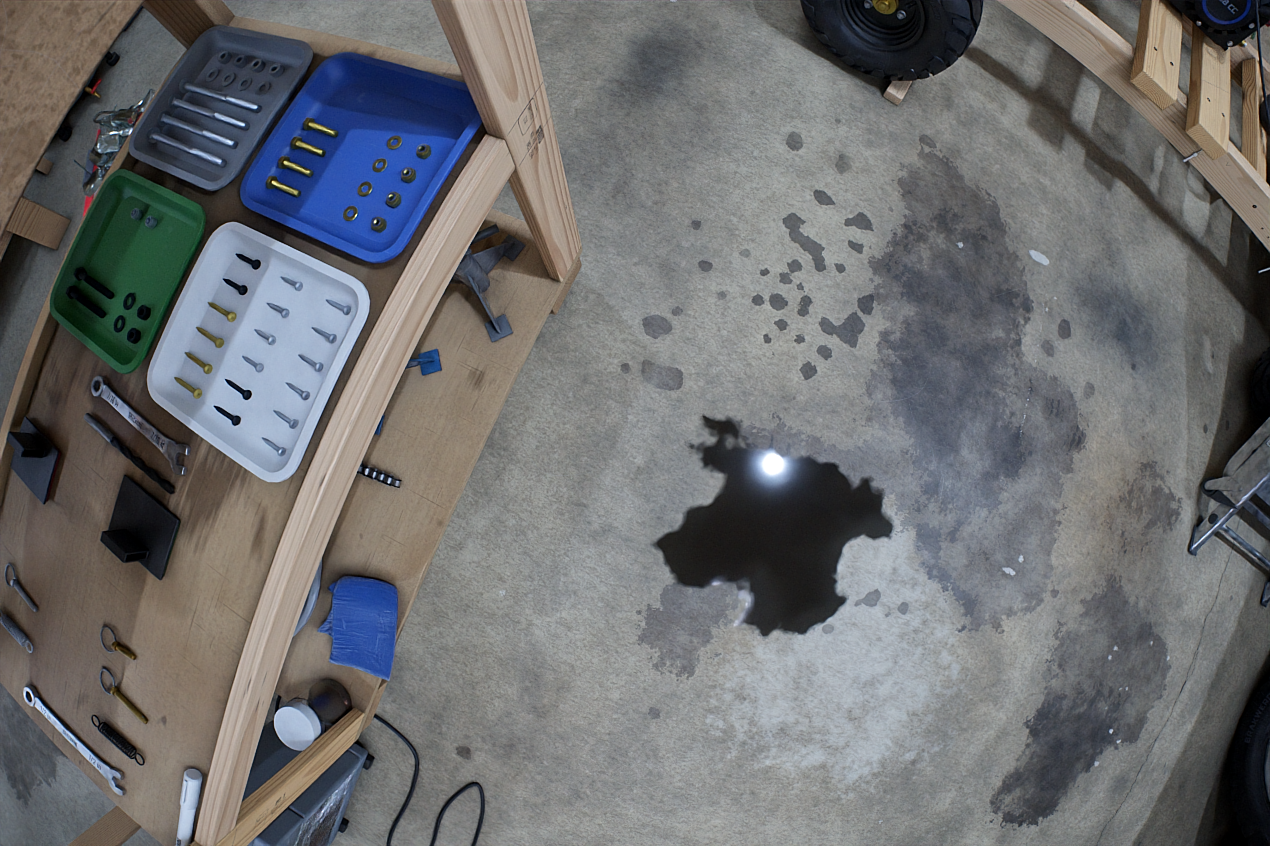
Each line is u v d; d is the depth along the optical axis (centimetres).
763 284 90.5
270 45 40.1
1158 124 73.0
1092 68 74.4
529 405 88.2
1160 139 96.3
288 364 37.9
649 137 93.5
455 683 83.1
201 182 37.8
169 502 36.9
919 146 94.0
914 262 91.3
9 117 8.2
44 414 37.7
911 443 87.7
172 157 40.1
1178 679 82.0
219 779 33.0
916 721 82.4
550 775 81.4
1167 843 76.8
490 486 86.8
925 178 93.2
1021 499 86.7
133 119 77.5
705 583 85.2
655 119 94.0
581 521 86.3
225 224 37.3
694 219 91.8
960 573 85.3
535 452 87.4
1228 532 80.4
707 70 95.3
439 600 84.7
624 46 95.9
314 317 38.3
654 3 97.3
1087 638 83.6
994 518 86.3
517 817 80.4
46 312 37.4
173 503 36.9
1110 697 82.0
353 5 98.0
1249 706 78.7
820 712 82.8
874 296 90.5
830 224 91.9
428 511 70.5
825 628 84.4
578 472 87.1
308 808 59.2
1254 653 82.0
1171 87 61.6
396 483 70.0
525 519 86.2
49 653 35.0
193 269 36.9
